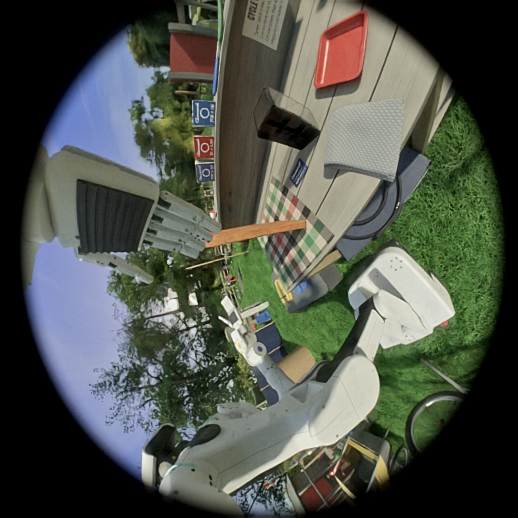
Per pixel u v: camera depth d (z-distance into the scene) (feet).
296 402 0.601
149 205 0.219
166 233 0.359
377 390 0.427
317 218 1.230
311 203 1.259
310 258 1.463
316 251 1.347
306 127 0.828
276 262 2.325
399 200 1.303
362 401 0.401
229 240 0.849
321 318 4.804
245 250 13.898
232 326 1.901
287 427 0.413
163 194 0.262
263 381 6.880
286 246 1.906
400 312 1.019
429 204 0.997
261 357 1.392
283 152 1.419
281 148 1.427
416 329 0.837
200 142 1.070
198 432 0.372
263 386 6.594
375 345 0.852
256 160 1.837
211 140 1.116
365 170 0.633
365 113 0.429
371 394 0.420
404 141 0.327
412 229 1.439
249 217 2.819
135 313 24.362
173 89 42.102
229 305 1.974
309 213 1.320
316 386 0.734
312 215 1.287
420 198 1.158
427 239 1.172
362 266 2.734
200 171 1.338
